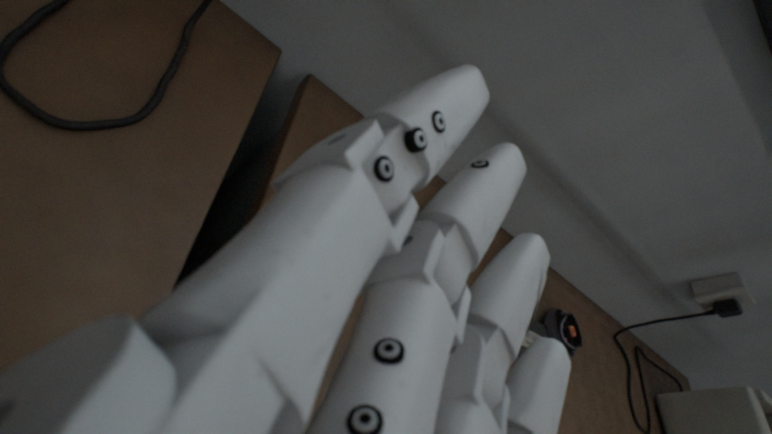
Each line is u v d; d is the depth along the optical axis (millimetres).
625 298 902
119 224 304
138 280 299
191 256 592
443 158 66
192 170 360
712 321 941
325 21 472
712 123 519
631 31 440
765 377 1178
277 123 607
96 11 351
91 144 310
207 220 631
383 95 545
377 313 54
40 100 297
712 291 782
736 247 714
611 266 807
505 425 69
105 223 298
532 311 83
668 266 784
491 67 494
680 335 1018
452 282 66
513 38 462
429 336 52
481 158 87
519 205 692
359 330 53
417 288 56
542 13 436
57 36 321
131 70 354
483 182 79
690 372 1211
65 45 323
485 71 499
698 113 510
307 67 524
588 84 496
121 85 343
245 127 419
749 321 921
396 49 490
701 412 875
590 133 555
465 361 67
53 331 255
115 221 303
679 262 770
